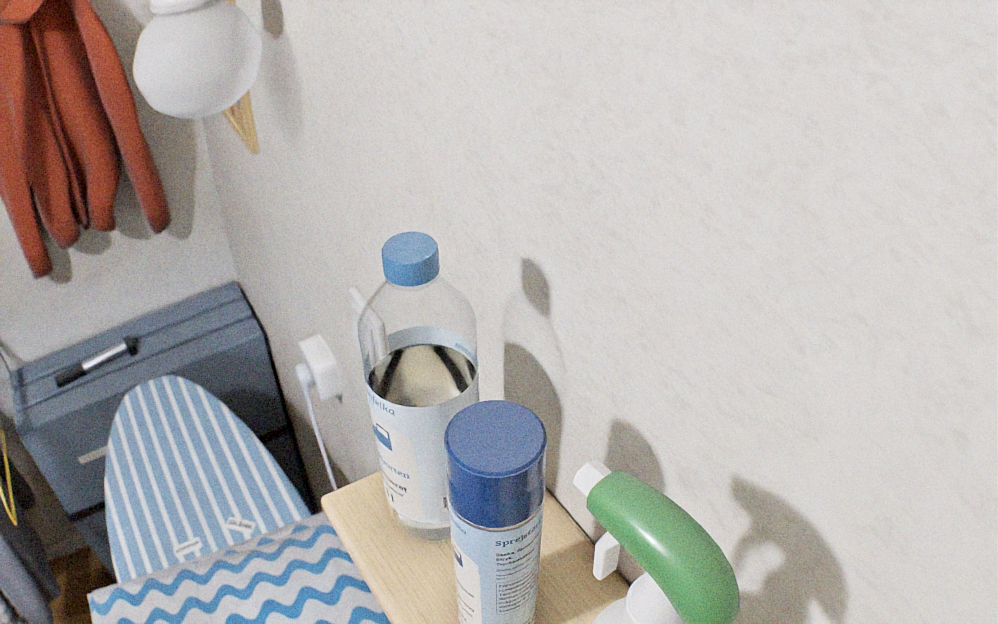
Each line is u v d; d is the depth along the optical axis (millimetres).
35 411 1552
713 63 318
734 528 427
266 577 1105
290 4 797
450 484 427
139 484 1262
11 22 1136
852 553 342
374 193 762
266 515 1227
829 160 283
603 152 414
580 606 555
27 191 1411
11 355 1661
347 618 1078
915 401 282
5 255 1523
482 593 480
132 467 1290
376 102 674
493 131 511
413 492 553
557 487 629
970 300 243
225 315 1804
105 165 1478
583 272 478
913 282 266
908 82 235
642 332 444
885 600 329
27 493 1707
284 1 813
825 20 257
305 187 995
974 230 233
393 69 616
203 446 1335
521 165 496
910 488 297
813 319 322
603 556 355
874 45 242
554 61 421
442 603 558
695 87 334
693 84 334
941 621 296
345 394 1228
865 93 255
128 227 1684
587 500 332
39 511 1953
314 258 1085
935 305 259
